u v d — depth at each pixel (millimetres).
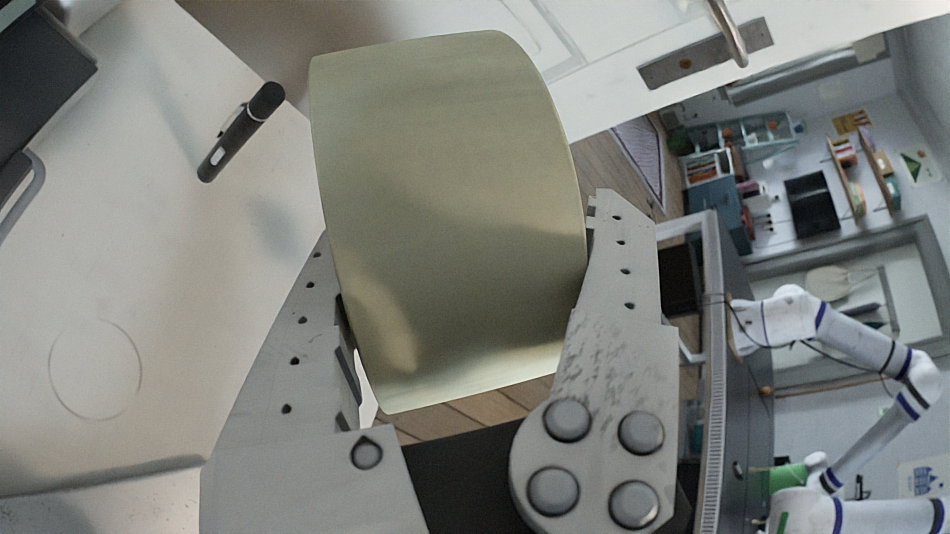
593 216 112
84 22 215
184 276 272
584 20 517
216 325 282
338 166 84
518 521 54
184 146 286
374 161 85
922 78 2560
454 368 100
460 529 53
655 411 57
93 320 219
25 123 161
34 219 198
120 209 244
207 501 53
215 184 301
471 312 92
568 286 96
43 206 203
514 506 55
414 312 89
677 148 4238
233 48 665
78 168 224
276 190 339
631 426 54
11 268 183
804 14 409
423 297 88
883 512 823
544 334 101
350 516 51
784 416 2767
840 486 1193
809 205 3436
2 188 146
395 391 101
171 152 278
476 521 54
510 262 90
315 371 75
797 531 895
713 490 1081
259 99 216
